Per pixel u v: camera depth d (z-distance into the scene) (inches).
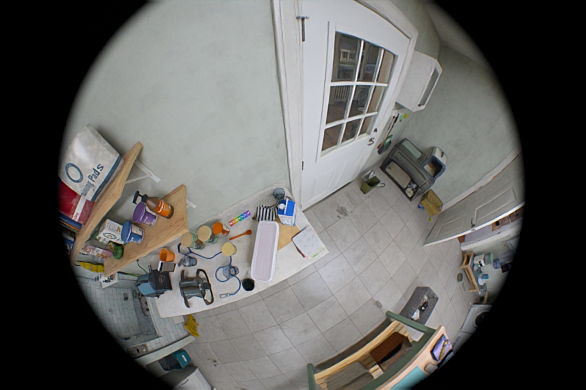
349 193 75.37
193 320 34.36
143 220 12.22
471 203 27.88
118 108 4.66
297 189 44.94
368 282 46.95
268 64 12.46
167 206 14.57
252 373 19.58
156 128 10.19
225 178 24.56
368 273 49.53
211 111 13.76
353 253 56.40
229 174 24.41
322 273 52.70
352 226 64.25
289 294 47.98
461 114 24.56
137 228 12.28
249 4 4.68
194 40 5.71
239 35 7.71
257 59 11.27
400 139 74.32
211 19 4.63
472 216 22.92
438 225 49.67
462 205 35.87
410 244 53.08
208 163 19.66
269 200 36.79
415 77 21.06
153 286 15.48
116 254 8.51
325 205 72.27
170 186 17.48
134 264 22.15
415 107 27.72
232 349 28.49
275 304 45.25
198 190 22.42
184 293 19.94
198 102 11.78
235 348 29.15
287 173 35.34
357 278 49.10
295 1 5.36
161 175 14.97
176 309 17.74
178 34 4.09
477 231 30.72
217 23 5.35
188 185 20.05
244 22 6.53
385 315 34.56
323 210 70.71
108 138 5.27
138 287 13.50
